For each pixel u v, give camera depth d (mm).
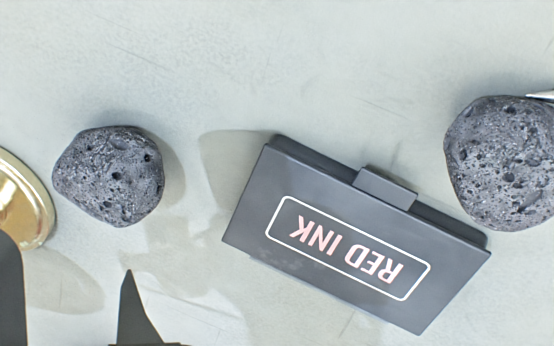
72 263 471
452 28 294
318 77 327
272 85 337
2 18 360
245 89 343
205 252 425
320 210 355
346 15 304
